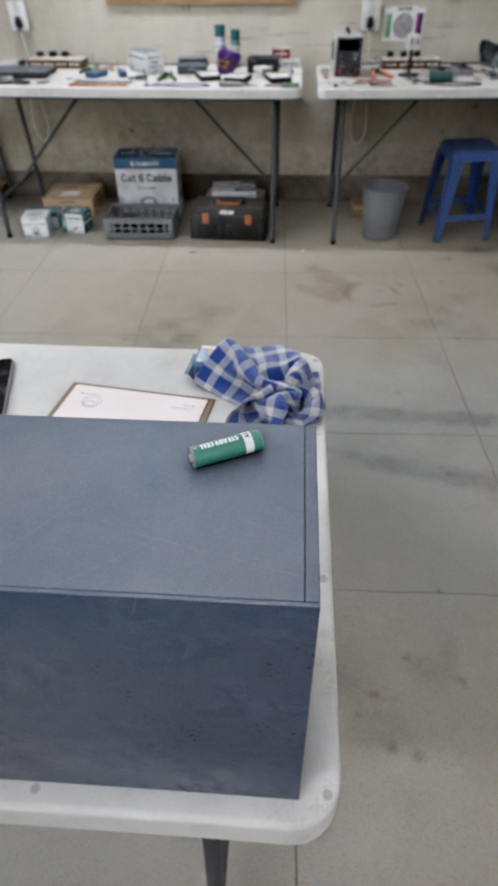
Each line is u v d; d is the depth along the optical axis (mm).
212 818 462
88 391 895
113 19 3247
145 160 3312
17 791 478
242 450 382
